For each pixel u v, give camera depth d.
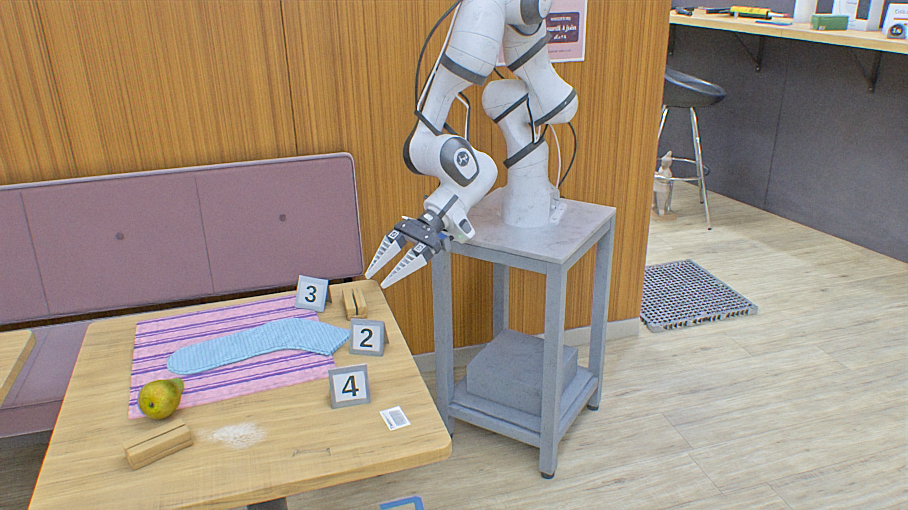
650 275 3.180
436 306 1.976
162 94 1.906
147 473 0.992
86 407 1.136
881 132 3.243
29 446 2.152
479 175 1.520
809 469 2.013
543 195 1.876
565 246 1.774
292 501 1.934
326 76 2.013
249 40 1.915
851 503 1.885
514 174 1.861
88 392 1.175
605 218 1.950
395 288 2.349
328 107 2.049
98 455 1.028
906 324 2.756
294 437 1.063
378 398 1.152
